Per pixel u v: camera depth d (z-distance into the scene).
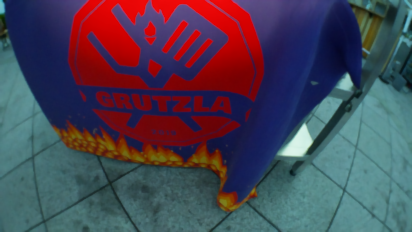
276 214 0.581
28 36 0.250
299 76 0.270
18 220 0.299
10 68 1.167
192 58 0.329
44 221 0.379
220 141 0.540
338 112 0.459
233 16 0.268
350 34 0.250
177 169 0.694
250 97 0.392
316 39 0.236
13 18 0.196
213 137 0.531
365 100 1.364
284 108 0.306
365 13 2.503
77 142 0.585
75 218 0.444
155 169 0.679
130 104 0.415
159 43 0.302
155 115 0.444
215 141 0.545
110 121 0.468
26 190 0.426
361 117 1.137
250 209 0.595
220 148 0.563
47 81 0.358
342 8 0.223
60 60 0.315
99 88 0.378
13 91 0.876
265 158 0.386
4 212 0.267
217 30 0.287
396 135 1.018
